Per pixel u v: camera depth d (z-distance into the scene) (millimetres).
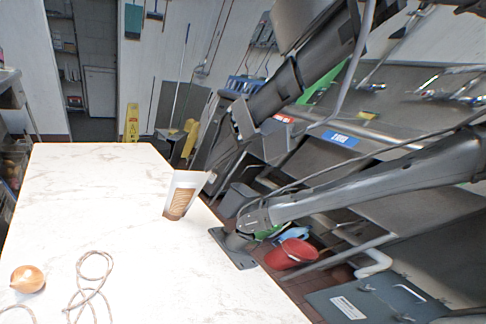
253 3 1530
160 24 1911
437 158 186
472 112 760
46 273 366
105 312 322
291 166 1069
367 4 157
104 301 336
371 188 229
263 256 1424
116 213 524
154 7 1801
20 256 390
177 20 1917
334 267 1320
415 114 887
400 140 665
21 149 1551
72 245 424
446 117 815
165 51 2105
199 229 505
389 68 935
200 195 2000
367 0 156
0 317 301
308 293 1155
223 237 475
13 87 1185
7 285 341
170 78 2344
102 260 401
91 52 3331
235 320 332
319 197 269
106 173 691
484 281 809
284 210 307
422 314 805
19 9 1611
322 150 918
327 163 909
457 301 880
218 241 464
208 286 378
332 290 1026
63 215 497
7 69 1271
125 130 2708
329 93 1167
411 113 897
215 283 385
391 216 745
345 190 245
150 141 1578
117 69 2139
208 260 428
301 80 212
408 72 885
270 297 372
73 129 3238
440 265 907
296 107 1161
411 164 200
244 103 242
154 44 2030
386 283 914
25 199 533
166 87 2416
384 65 948
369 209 801
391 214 744
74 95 3812
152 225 500
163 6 1810
